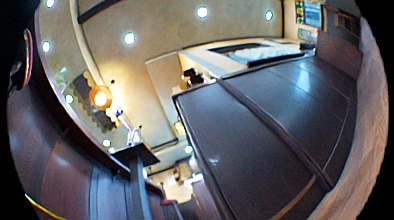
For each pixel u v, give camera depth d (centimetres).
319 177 20.7
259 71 81.4
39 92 26.8
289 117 42.8
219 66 101.5
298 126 38.0
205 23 191.9
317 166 23.1
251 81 71.1
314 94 49.3
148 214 63.6
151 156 110.8
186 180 315.5
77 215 25.8
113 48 157.0
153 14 150.2
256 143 41.7
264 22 221.5
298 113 43.0
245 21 209.8
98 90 134.6
